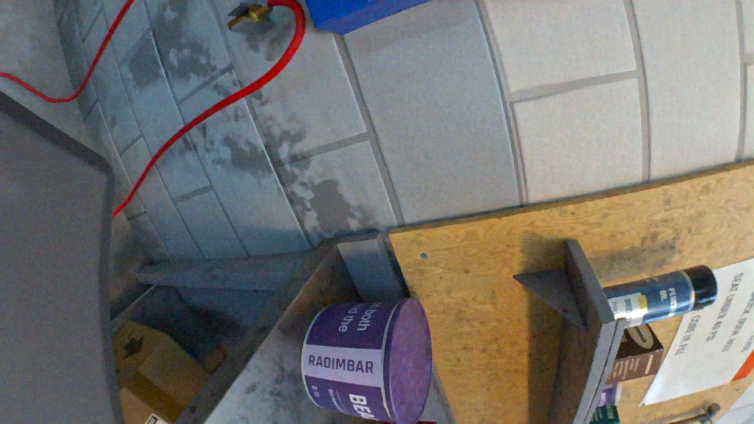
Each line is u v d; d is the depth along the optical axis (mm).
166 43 464
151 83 521
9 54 424
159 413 438
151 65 500
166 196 670
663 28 231
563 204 365
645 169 318
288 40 399
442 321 523
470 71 348
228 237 647
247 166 530
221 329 844
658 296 264
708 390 395
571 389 353
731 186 247
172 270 698
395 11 323
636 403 484
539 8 285
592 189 358
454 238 437
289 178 512
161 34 458
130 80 539
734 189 246
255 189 549
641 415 500
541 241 394
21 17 436
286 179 515
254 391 273
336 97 419
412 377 356
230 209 599
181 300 834
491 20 311
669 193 296
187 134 549
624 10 244
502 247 419
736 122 227
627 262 359
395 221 484
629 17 246
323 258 466
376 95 400
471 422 686
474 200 425
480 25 318
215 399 233
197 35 438
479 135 382
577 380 320
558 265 401
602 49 278
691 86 244
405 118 403
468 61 343
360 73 392
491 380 569
